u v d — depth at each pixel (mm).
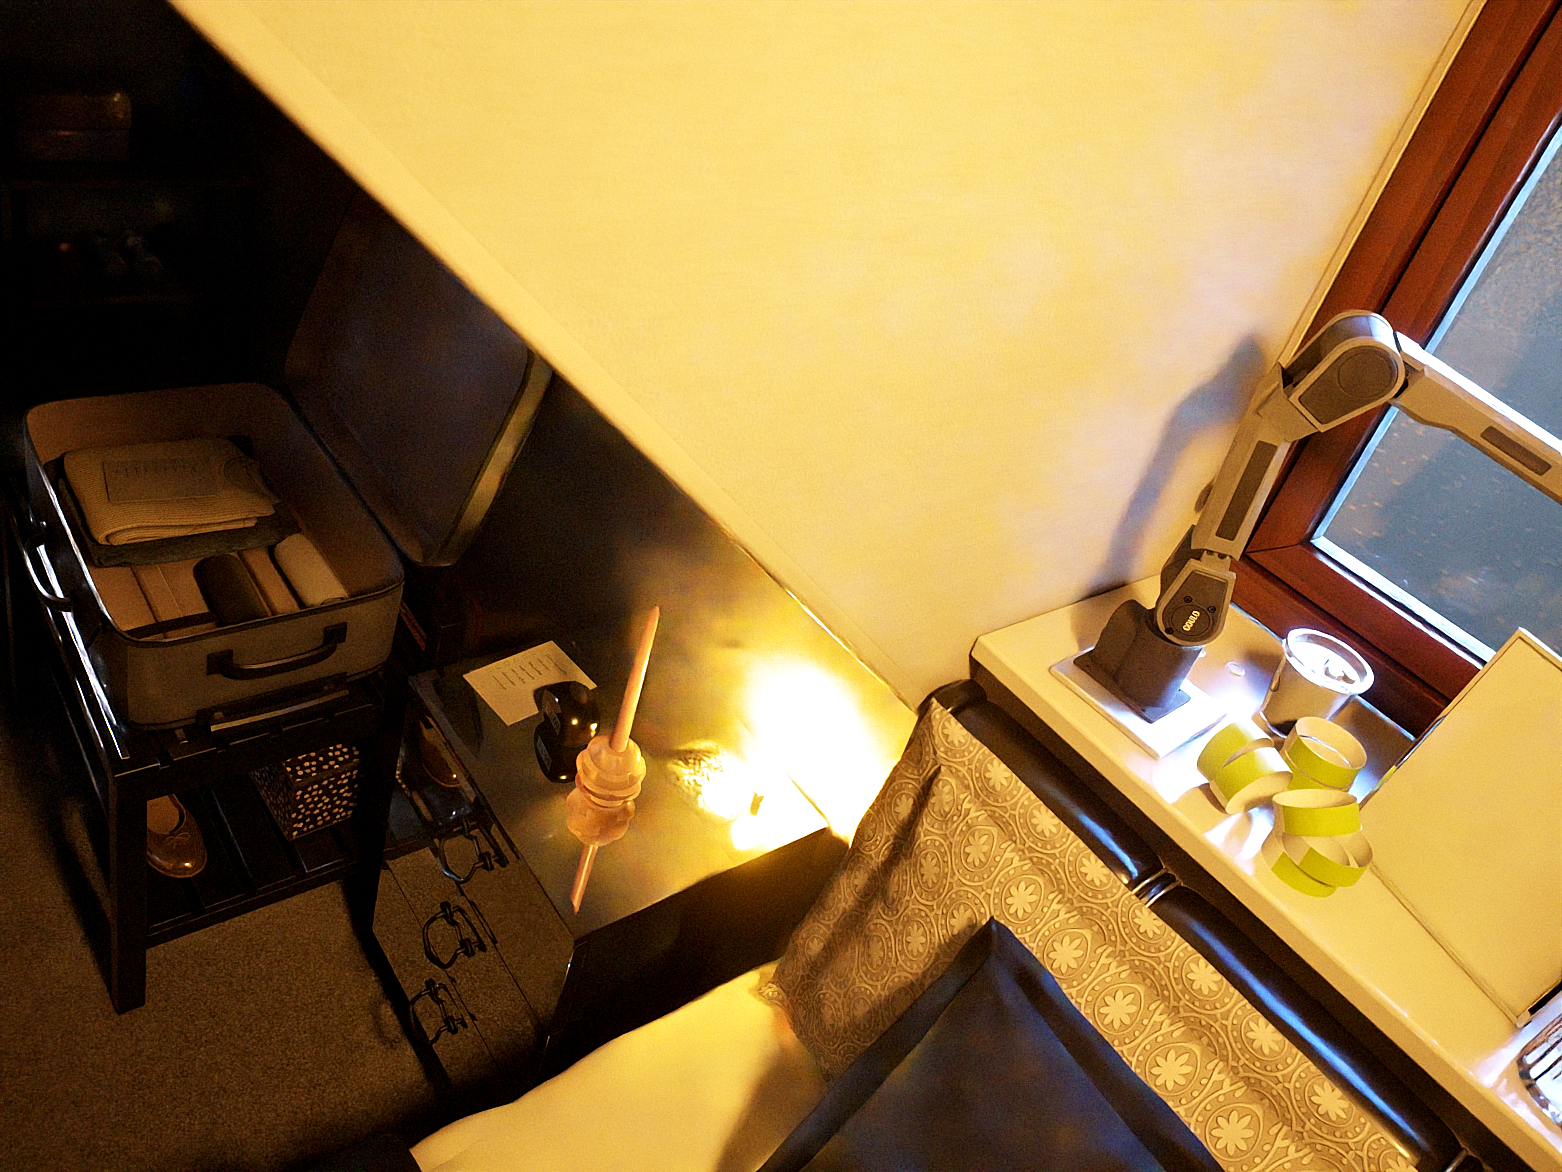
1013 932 1118
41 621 2390
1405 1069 1061
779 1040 1368
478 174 649
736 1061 1329
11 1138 1639
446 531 1807
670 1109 1265
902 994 1170
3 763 2103
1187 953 1052
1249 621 1482
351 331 2050
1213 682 1356
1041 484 1220
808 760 1633
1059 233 997
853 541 1072
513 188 666
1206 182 1087
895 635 1215
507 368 1755
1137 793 1191
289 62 557
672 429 850
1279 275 1274
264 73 554
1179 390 1285
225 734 1623
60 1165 1625
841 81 765
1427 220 1284
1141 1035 1037
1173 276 1145
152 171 2738
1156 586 1497
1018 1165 961
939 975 1144
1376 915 1111
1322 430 1083
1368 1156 952
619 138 689
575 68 648
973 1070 1016
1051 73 880
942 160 862
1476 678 1115
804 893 1682
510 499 2189
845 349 915
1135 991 1063
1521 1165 1005
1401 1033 1022
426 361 1893
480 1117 1235
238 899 1822
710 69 700
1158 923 1073
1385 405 1358
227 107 3042
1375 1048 1078
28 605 2077
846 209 831
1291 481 1441
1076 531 1328
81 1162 1632
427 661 1800
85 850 2004
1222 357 1301
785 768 1675
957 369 1019
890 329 935
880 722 1513
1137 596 1467
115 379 2949
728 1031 1361
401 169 619
